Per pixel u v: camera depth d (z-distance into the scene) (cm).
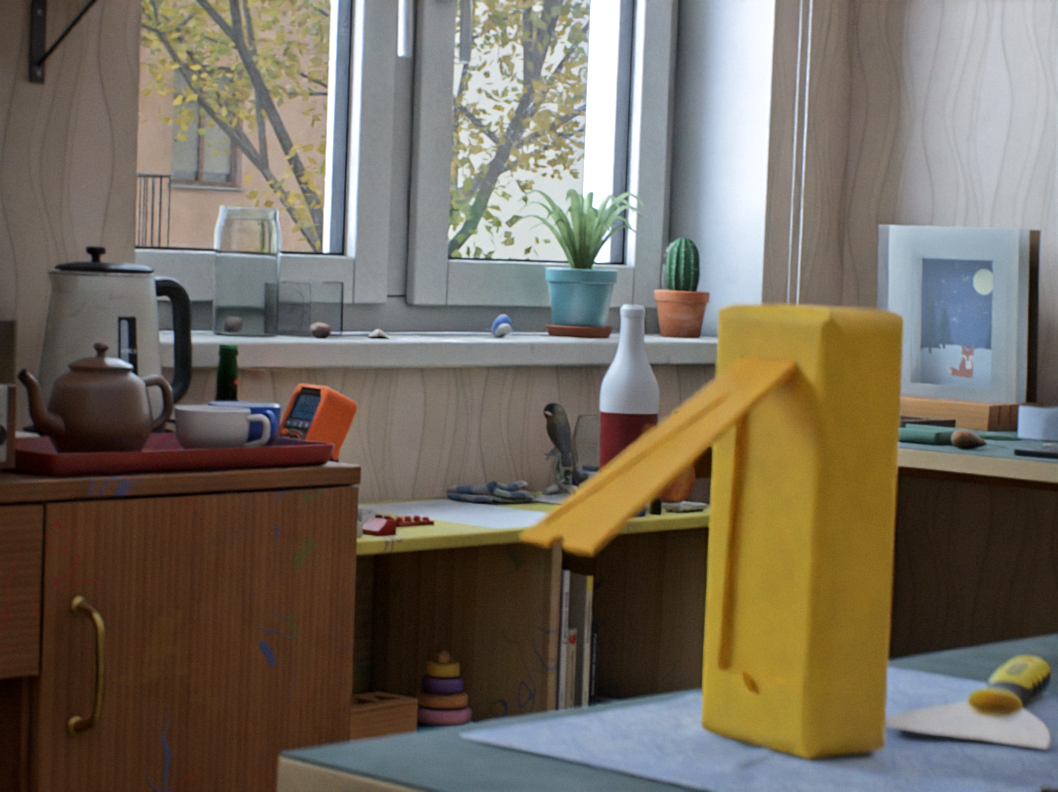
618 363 362.1
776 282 430.9
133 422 286.0
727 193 432.7
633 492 125.0
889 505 130.3
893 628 438.0
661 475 125.0
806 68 432.9
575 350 389.0
